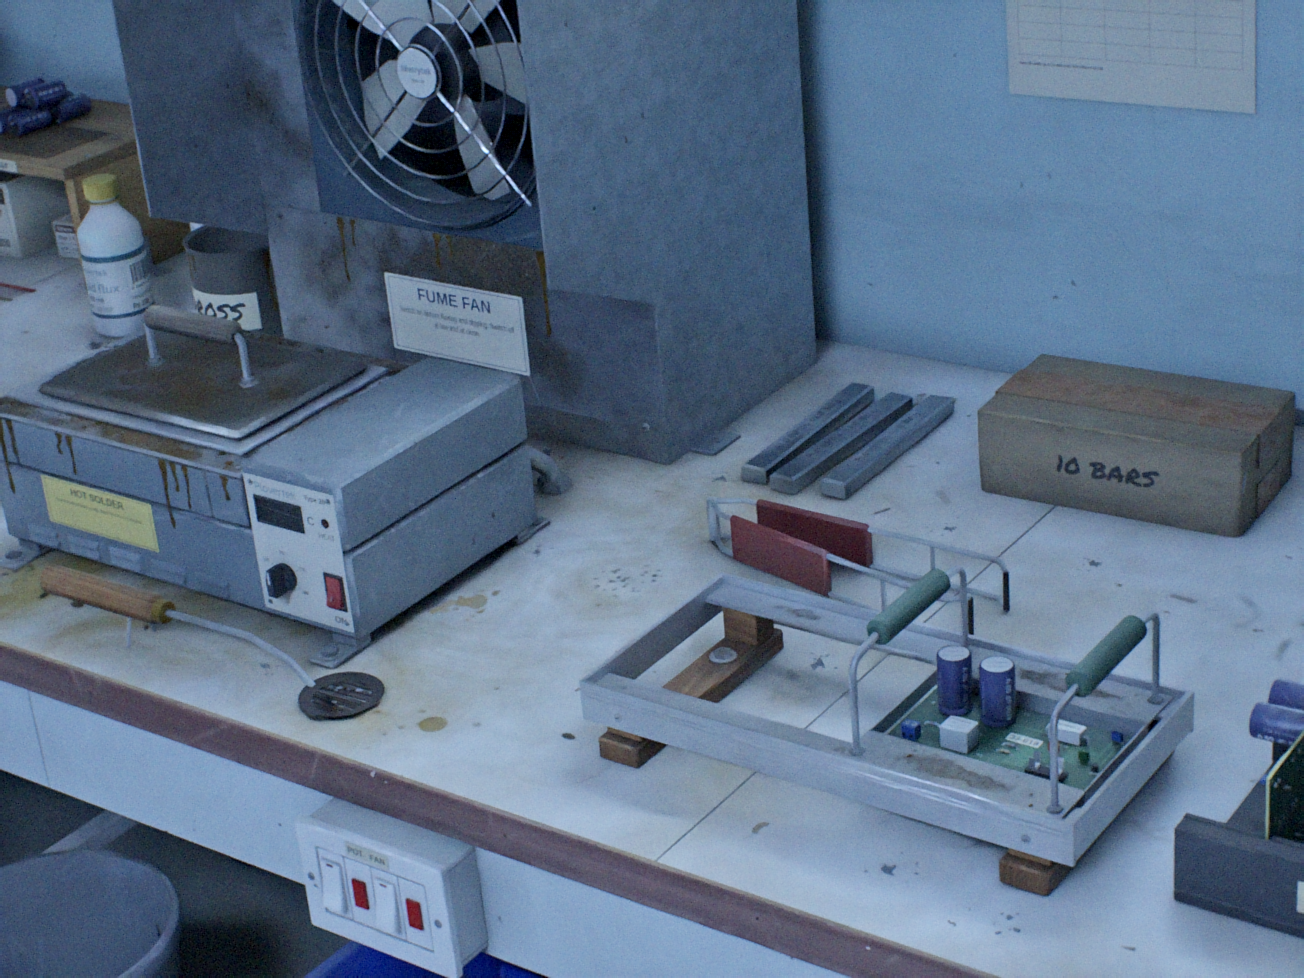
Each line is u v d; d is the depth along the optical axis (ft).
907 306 6.883
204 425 5.763
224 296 7.197
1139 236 6.357
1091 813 4.503
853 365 6.910
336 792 5.240
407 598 5.677
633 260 6.080
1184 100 6.120
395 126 6.586
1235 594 5.521
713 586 5.421
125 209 8.028
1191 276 6.315
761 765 4.853
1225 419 5.837
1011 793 4.579
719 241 6.399
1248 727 4.600
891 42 6.561
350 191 6.695
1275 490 5.936
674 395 6.362
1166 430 5.811
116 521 5.928
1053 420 5.916
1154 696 4.824
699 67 6.168
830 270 6.991
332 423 5.704
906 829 4.773
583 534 6.071
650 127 6.040
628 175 5.992
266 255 7.174
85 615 5.892
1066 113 6.336
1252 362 6.312
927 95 6.562
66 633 5.815
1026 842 4.518
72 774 5.906
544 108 5.662
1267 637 5.334
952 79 6.496
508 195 7.375
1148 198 6.296
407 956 5.184
